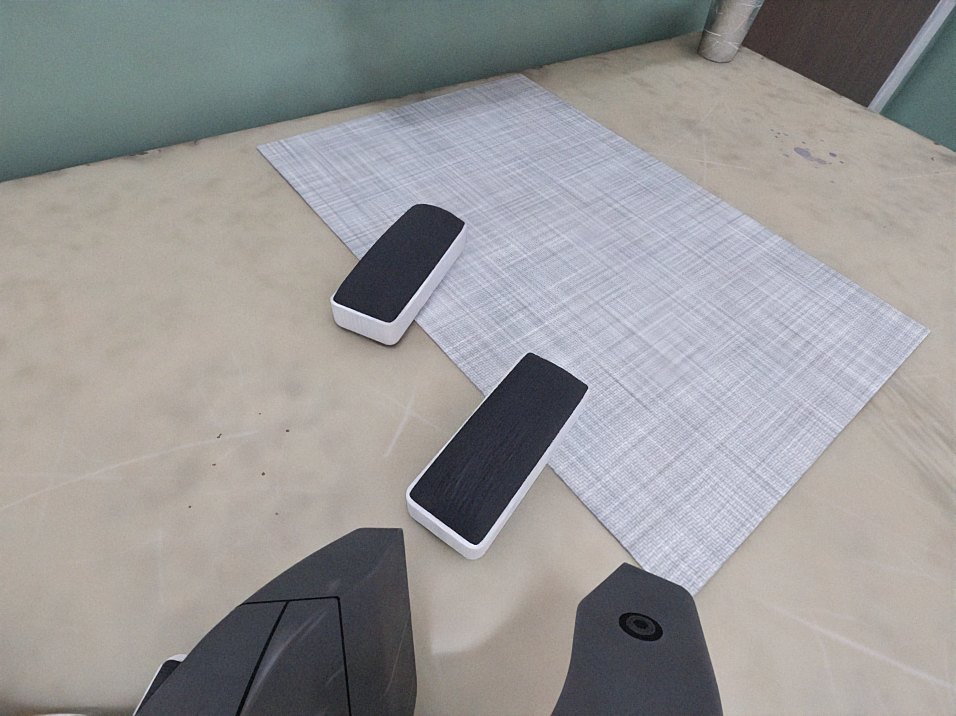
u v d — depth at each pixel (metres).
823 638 0.239
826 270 0.406
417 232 0.322
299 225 0.380
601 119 0.527
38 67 0.363
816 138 0.548
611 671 0.087
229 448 0.268
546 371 0.269
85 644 0.209
